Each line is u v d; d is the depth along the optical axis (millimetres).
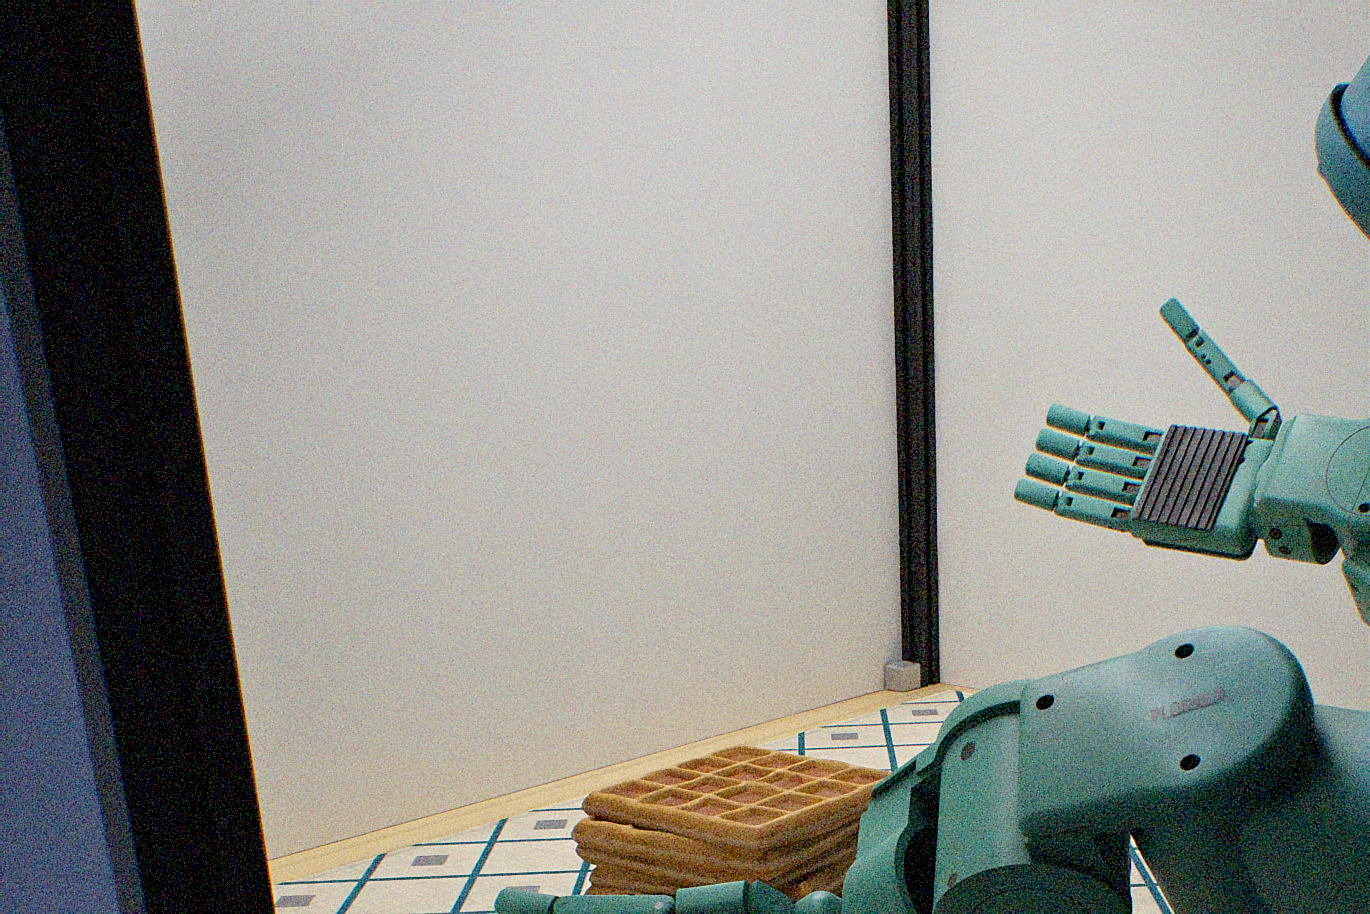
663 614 1645
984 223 1713
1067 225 1649
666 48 1513
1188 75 1525
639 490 1593
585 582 1571
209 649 380
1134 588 1708
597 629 1592
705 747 1689
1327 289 1491
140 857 380
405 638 1448
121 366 360
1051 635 1793
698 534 1656
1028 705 659
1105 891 649
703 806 1189
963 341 1769
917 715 1777
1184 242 1571
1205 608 1659
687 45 1528
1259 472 1134
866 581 1839
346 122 1316
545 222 1461
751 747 1314
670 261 1564
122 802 373
